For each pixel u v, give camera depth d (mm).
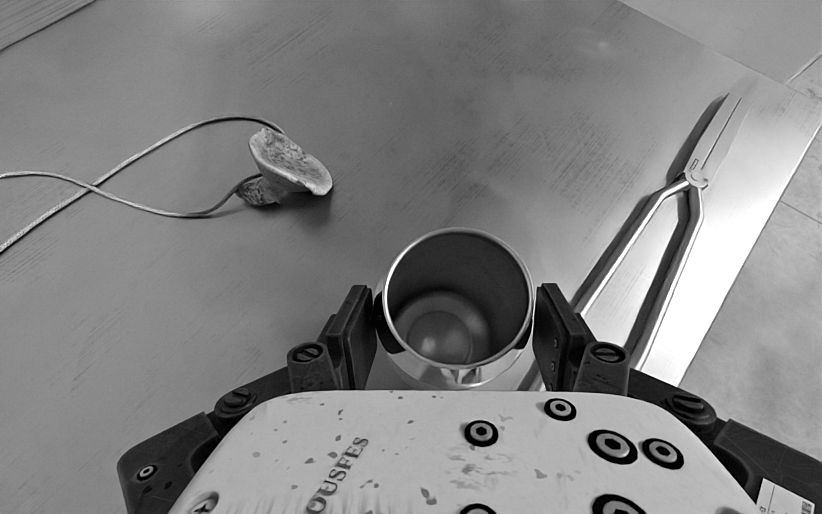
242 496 62
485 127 310
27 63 314
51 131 292
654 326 247
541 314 142
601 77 335
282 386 108
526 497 58
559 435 71
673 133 316
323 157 294
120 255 259
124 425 223
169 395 229
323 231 272
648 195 293
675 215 288
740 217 289
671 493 59
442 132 306
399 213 279
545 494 58
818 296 1188
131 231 266
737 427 91
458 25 351
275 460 68
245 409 100
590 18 361
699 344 253
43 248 259
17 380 229
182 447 92
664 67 342
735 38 773
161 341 240
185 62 322
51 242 261
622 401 81
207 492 64
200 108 306
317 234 271
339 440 71
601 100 325
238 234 268
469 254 187
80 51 321
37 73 311
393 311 233
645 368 246
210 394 230
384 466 65
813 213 1295
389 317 135
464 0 363
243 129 300
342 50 334
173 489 81
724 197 295
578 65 339
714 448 87
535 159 301
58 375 231
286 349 242
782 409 1063
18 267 254
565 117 317
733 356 1110
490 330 240
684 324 257
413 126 307
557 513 55
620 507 56
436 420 76
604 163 302
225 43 332
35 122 295
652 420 75
